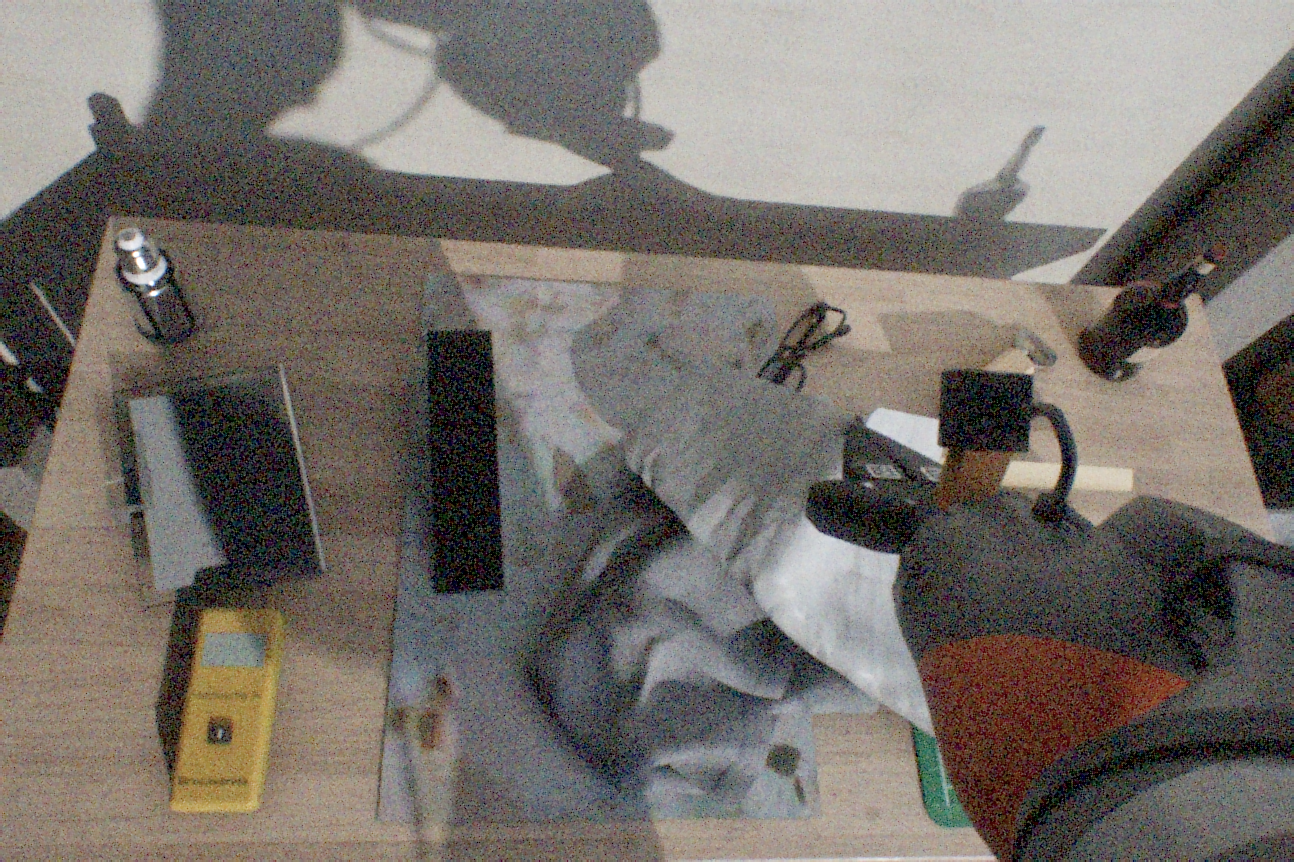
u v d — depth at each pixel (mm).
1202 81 864
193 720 657
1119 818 248
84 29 792
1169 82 865
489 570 747
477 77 846
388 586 740
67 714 672
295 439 771
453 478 755
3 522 1103
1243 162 942
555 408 820
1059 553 421
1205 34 817
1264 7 793
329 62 828
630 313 870
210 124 891
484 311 850
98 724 672
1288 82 867
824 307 887
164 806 657
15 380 1308
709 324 877
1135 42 824
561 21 794
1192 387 927
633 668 717
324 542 747
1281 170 895
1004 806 376
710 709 713
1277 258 914
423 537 757
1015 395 525
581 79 850
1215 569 360
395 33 802
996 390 523
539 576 758
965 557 468
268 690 674
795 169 960
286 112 879
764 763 700
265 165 941
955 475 535
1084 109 893
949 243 1073
